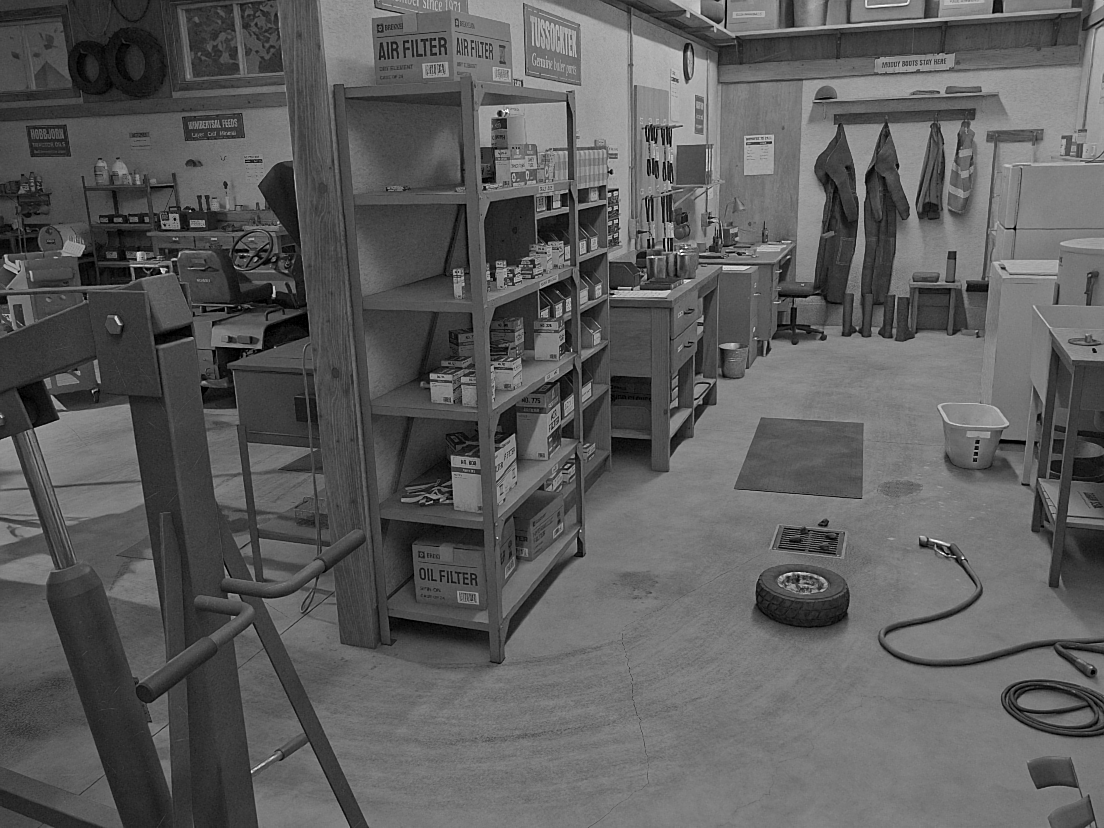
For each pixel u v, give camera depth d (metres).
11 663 3.250
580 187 4.222
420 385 3.234
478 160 2.738
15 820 2.471
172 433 1.311
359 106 2.976
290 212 7.412
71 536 4.340
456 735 2.770
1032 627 3.271
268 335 6.082
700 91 7.803
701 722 2.795
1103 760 2.569
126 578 3.884
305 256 2.951
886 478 4.743
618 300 4.769
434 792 2.527
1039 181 5.643
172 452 1.318
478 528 3.046
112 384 1.312
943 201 8.107
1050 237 5.700
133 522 4.484
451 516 3.080
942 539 4.006
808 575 3.496
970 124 7.769
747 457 5.113
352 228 2.914
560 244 3.568
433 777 2.588
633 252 6.070
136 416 1.323
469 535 3.285
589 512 4.426
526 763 2.634
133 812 1.543
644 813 2.422
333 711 2.910
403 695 2.983
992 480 4.669
